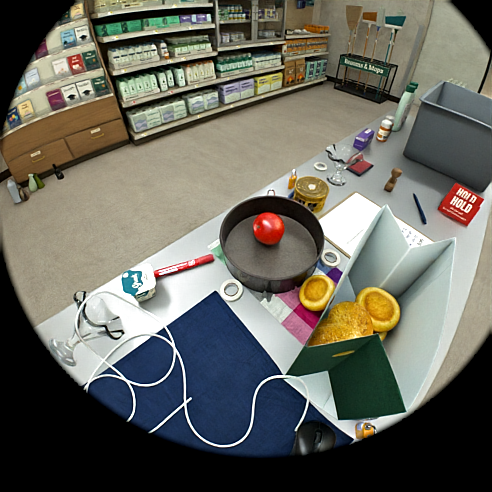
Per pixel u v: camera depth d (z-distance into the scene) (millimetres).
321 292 444
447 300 248
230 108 3212
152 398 328
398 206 698
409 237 602
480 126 668
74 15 1721
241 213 608
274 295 477
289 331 427
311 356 252
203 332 419
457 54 3072
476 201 652
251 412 326
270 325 436
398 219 651
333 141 2744
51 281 1296
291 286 476
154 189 1995
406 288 424
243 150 2522
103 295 458
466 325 1174
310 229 598
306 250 562
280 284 457
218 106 3048
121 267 1422
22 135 1702
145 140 2578
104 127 2214
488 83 6786
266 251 556
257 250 557
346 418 285
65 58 1780
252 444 288
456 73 3218
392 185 740
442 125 757
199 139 2670
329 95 3994
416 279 401
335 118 3253
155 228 1675
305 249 564
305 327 433
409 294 396
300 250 562
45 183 2003
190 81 2627
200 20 2363
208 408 327
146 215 1766
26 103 1644
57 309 1170
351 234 606
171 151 2460
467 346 1076
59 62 1754
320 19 4177
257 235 534
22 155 1766
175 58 2350
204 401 335
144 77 2254
